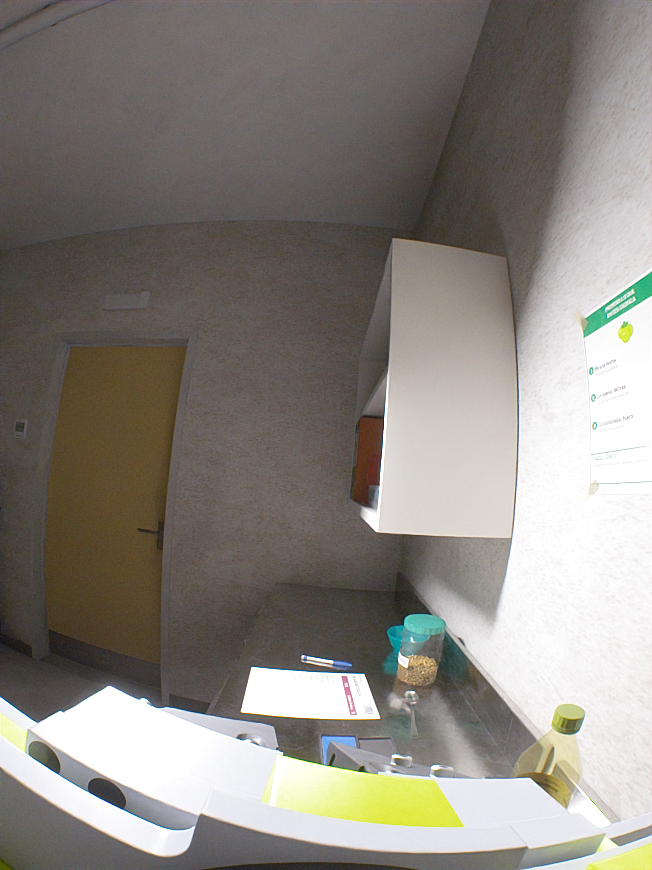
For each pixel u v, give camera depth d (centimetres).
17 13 44.8
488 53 67.4
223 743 5.9
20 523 180.8
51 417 194.5
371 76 97.0
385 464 73.5
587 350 49.5
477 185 94.7
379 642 107.3
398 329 76.7
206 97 108.9
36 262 202.1
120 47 76.7
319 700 71.5
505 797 5.0
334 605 142.9
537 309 66.0
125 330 191.5
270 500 179.3
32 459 185.1
